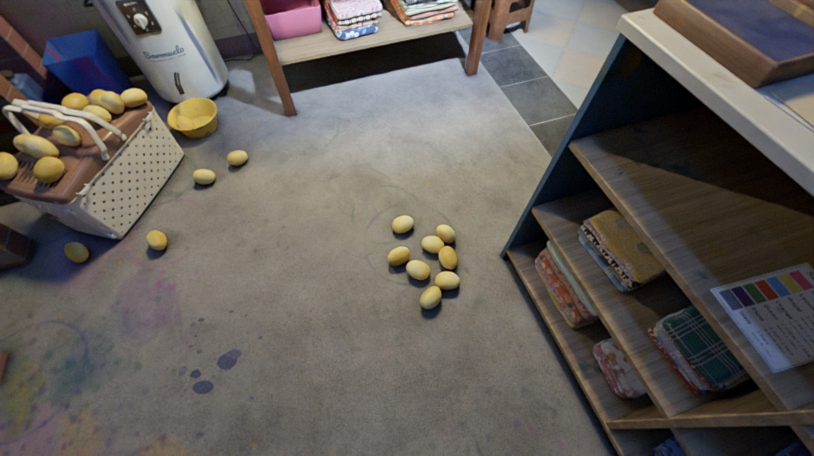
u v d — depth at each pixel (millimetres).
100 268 1286
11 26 1547
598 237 853
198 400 1054
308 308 1198
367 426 1013
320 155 1562
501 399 1045
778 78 450
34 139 1076
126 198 1310
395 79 1832
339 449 985
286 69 1888
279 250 1316
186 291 1236
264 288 1238
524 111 1693
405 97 1757
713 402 710
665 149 751
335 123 1666
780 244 629
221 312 1195
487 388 1061
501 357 1107
